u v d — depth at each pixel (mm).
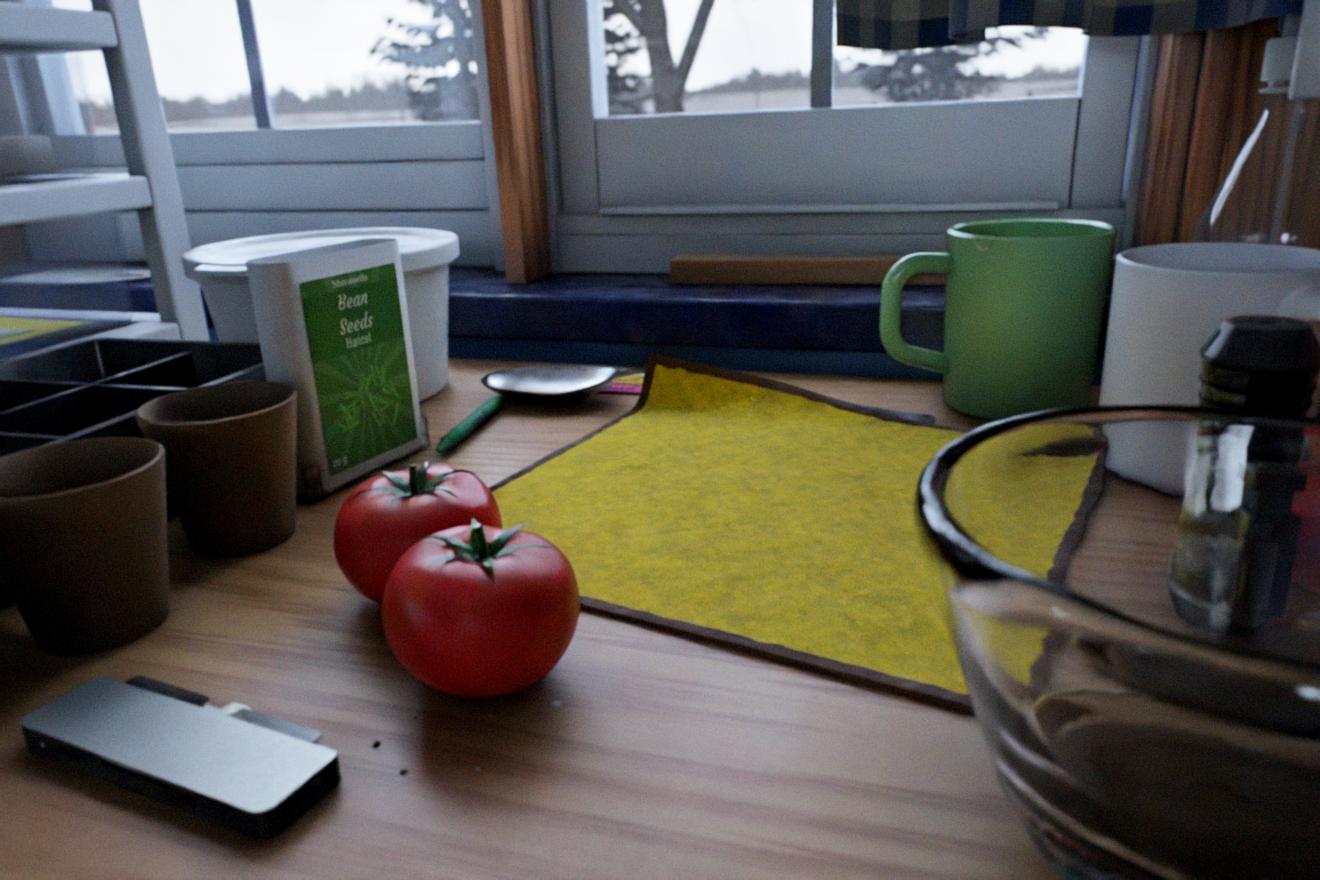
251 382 422
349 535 326
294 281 421
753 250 715
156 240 663
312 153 849
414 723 283
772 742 267
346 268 445
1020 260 483
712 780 253
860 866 223
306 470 443
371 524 323
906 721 274
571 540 393
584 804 247
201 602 360
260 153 865
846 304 613
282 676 310
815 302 619
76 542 311
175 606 358
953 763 256
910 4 570
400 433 490
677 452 484
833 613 328
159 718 276
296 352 428
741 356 692
